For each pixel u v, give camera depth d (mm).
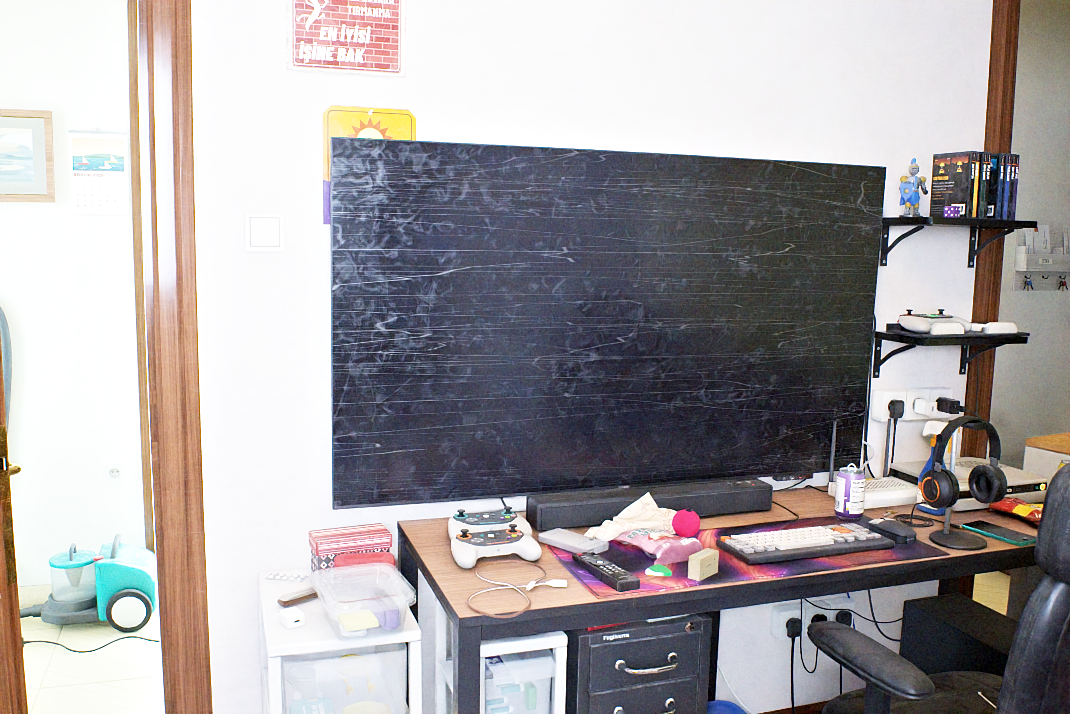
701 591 1706
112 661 2875
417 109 1993
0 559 1331
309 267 1965
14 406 3171
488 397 2041
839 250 2270
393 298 1936
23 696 1396
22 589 3249
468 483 2060
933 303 2510
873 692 1528
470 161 1938
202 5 1827
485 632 1579
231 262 1913
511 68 2047
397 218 1910
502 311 2017
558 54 2077
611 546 1927
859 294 2311
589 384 2114
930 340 2274
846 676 2591
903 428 2534
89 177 3144
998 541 1996
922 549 1931
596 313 2089
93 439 3270
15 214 3092
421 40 1975
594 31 2096
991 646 2178
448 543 1937
